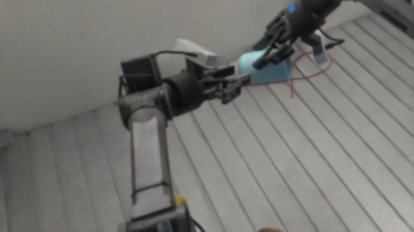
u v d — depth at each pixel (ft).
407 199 4.318
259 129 5.145
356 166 4.710
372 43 6.210
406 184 4.445
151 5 5.436
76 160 5.004
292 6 3.774
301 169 4.682
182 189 4.601
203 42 5.865
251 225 4.284
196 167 4.800
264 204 4.393
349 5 6.567
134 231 2.406
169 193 2.586
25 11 4.939
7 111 5.229
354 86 5.575
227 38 5.979
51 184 4.783
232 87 3.673
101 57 5.421
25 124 5.357
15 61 5.076
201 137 5.123
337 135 4.990
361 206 4.324
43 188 4.752
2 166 5.025
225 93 3.589
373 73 5.734
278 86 5.678
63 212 4.510
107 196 4.610
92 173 4.849
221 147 4.984
